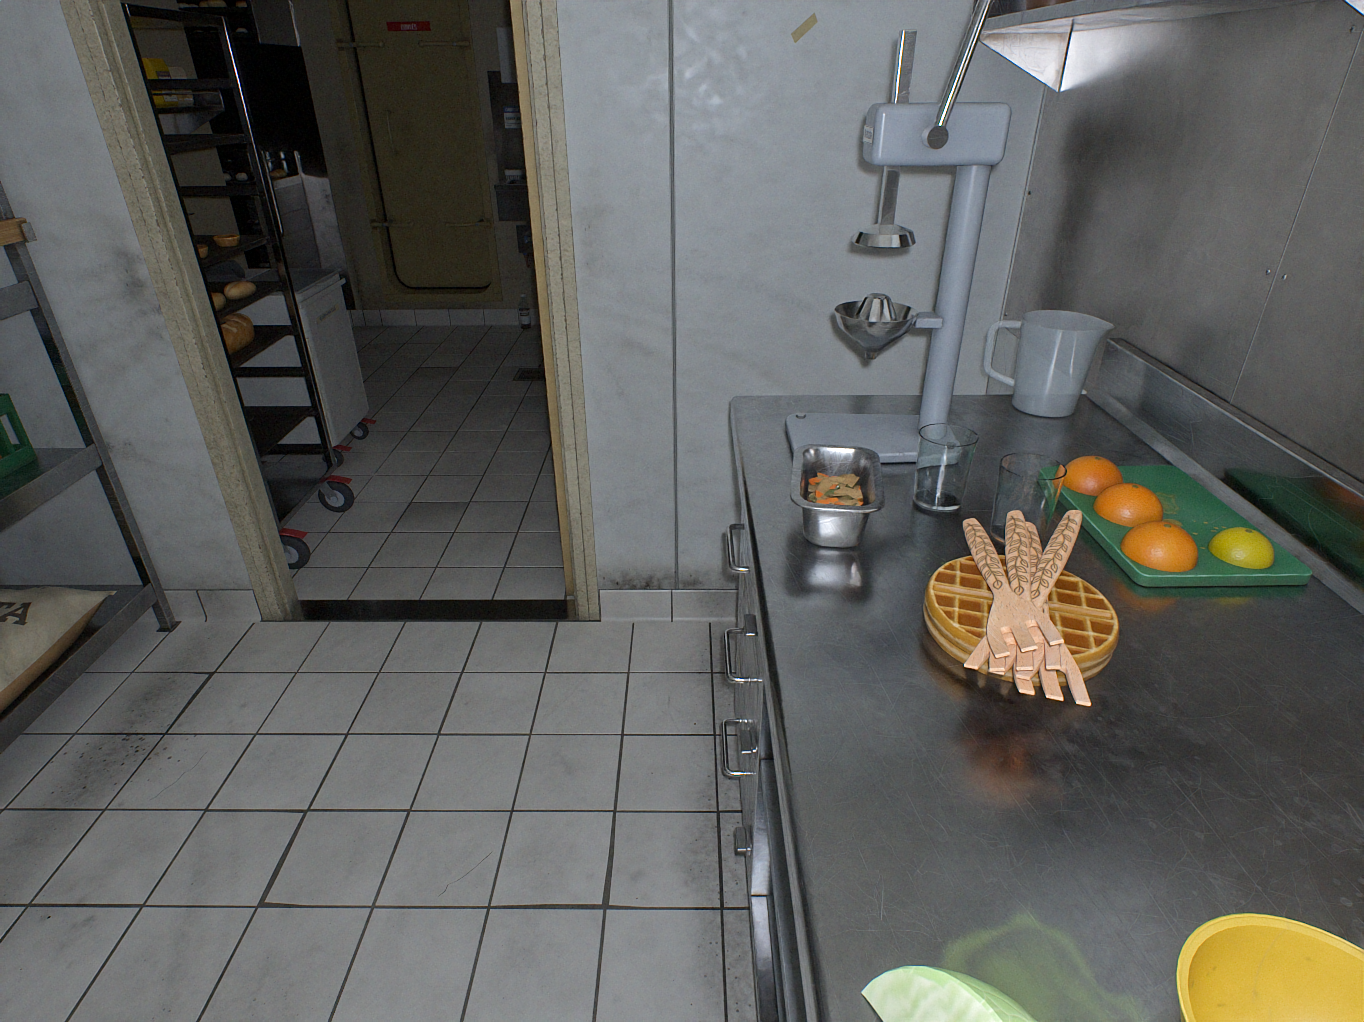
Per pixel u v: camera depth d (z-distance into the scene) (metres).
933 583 0.785
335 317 3.044
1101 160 1.361
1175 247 1.155
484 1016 1.290
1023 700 0.690
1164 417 1.147
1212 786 0.605
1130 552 0.863
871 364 1.865
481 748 1.809
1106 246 1.346
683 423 1.943
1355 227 0.843
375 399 3.808
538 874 1.521
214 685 2.007
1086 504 0.973
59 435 1.978
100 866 1.544
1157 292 1.199
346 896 1.484
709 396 1.909
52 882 1.514
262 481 2.138
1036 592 0.735
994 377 1.843
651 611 2.221
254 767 1.765
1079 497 0.989
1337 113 0.867
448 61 4.361
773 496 1.030
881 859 0.551
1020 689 0.629
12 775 1.750
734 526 1.285
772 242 1.731
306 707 1.933
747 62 1.564
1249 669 0.723
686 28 1.537
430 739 1.836
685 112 1.608
